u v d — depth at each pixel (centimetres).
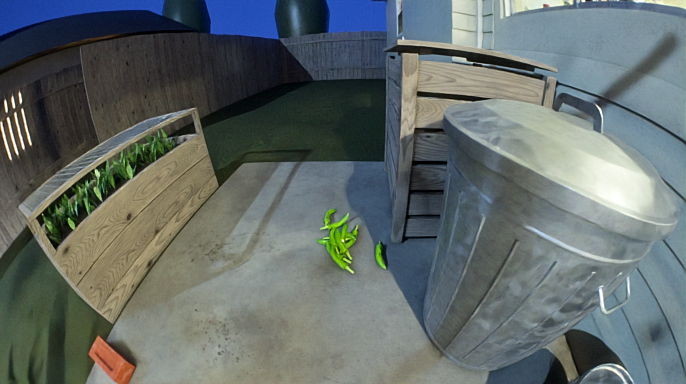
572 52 44.3
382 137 207.1
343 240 91.7
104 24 291.6
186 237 98.0
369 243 95.0
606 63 30.8
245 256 89.2
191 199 114.1
